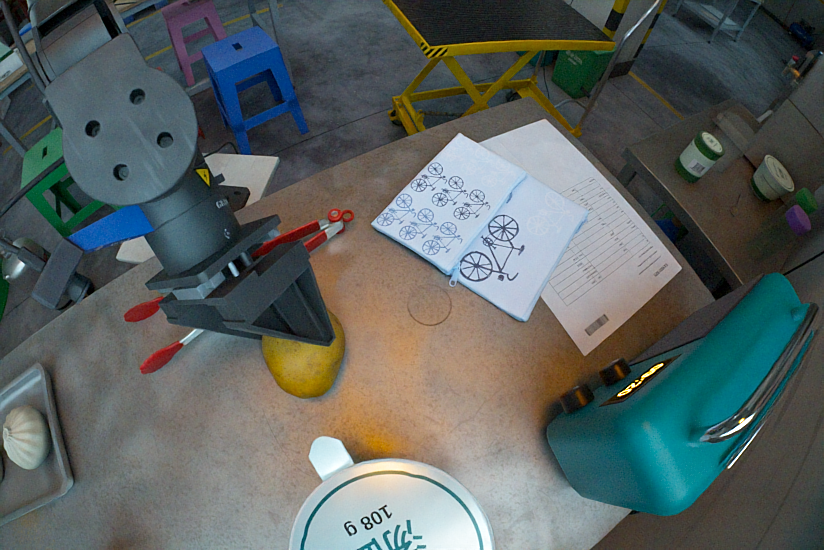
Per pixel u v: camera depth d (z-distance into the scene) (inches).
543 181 17.38
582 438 9.00
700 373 7.41
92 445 10.58
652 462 6.61
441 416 12.46
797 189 27.87
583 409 9.96
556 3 42.20
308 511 7.62
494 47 35.32
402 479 8.11
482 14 37.64
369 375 12.94
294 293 9.70
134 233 6.80
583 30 38.72
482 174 16.48
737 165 32.33
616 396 8.80
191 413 11.75
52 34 4.45
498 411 12.63
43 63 4.45
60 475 9.58
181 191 7.26
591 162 18.38
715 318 9.23
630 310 14.64
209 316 10.29
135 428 11.19
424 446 11.98
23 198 52.06
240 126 50.82
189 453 11.11
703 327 9.33
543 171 17.68
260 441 11.61
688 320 12.52
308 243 14.05
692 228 28.13
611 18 57.54
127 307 13.24
